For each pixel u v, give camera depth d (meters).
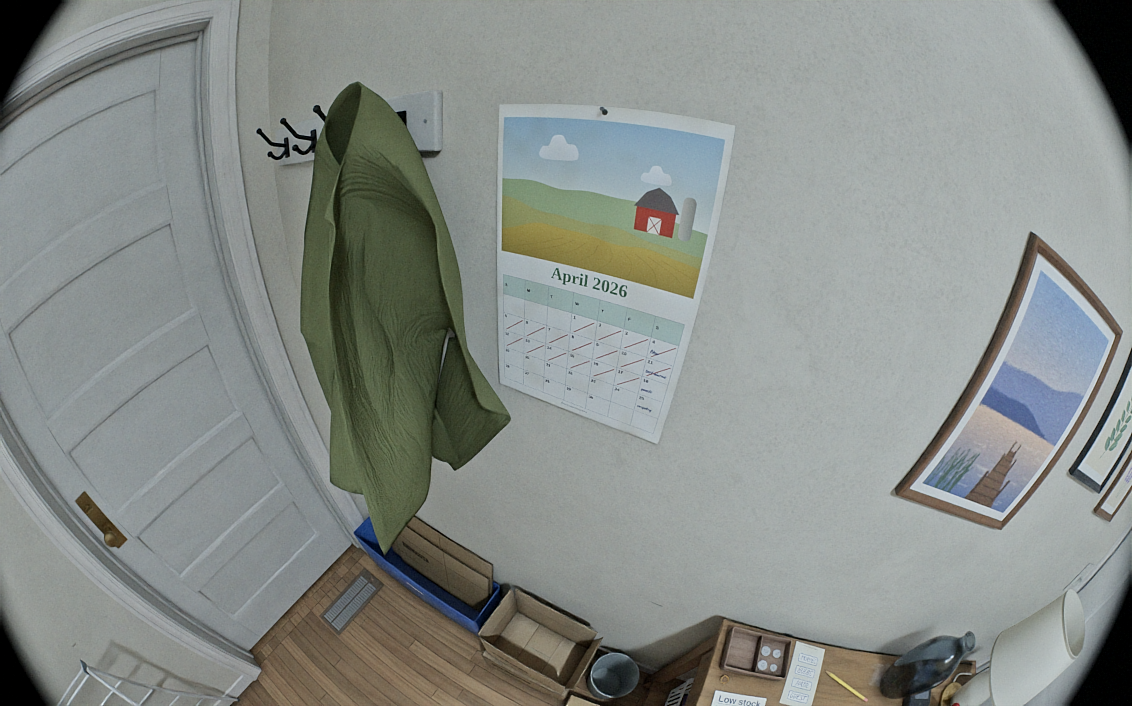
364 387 0.500
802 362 0.384
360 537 1.324
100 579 0.319
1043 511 0.203
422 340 0.577
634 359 0.489
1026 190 0.133
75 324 0.338
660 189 0.366
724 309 0.405
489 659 1.033
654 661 1.060
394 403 0.548
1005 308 0.205
